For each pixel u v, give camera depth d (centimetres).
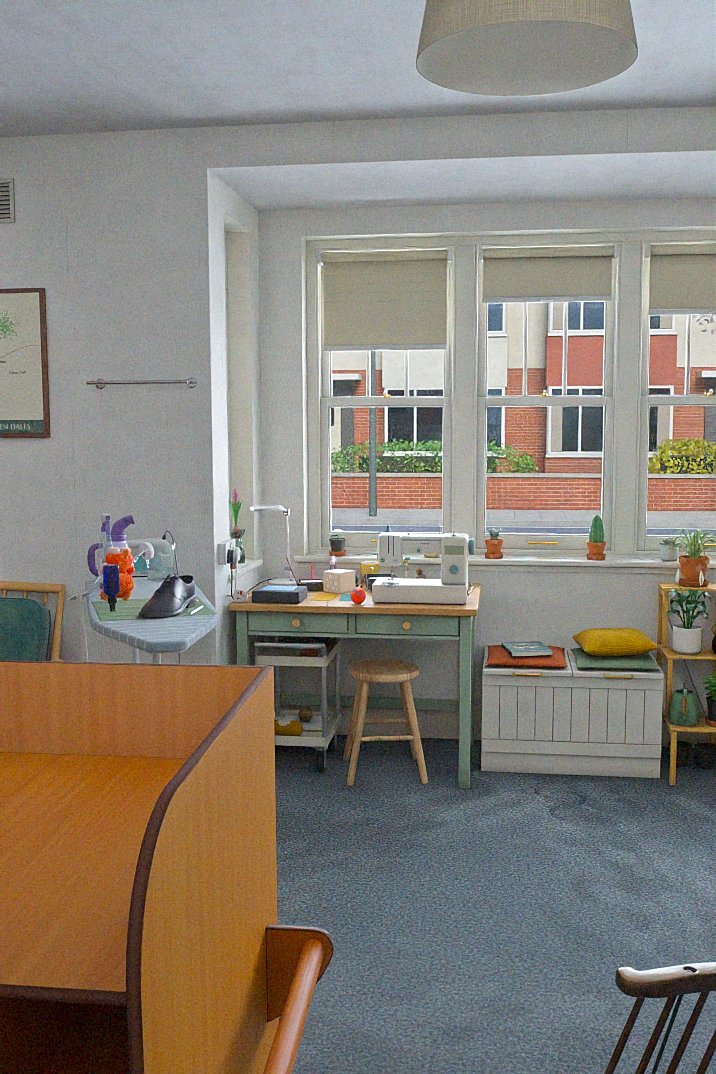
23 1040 101.1
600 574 460.8
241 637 417.3
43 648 395.1
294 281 464.9
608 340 465.7
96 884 97.2
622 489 465.2
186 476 399.4
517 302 459.7
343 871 336.4
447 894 319.7
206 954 98.7
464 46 190.0
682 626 434.7
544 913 306.8
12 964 82.7
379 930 297.1
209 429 396.0
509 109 362.7
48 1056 107.2
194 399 395.5
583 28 186.5
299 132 378.7
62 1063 107.5
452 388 470.8
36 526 410.2
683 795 402.9
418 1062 235.1
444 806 393.1
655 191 424.8
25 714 135.5
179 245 389.6
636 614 460.6
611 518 469.2
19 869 100.4
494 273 460.3
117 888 96.4
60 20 279.1
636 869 336.6
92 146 389.9
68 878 98.5
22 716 135.6
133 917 79.2
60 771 128.8
